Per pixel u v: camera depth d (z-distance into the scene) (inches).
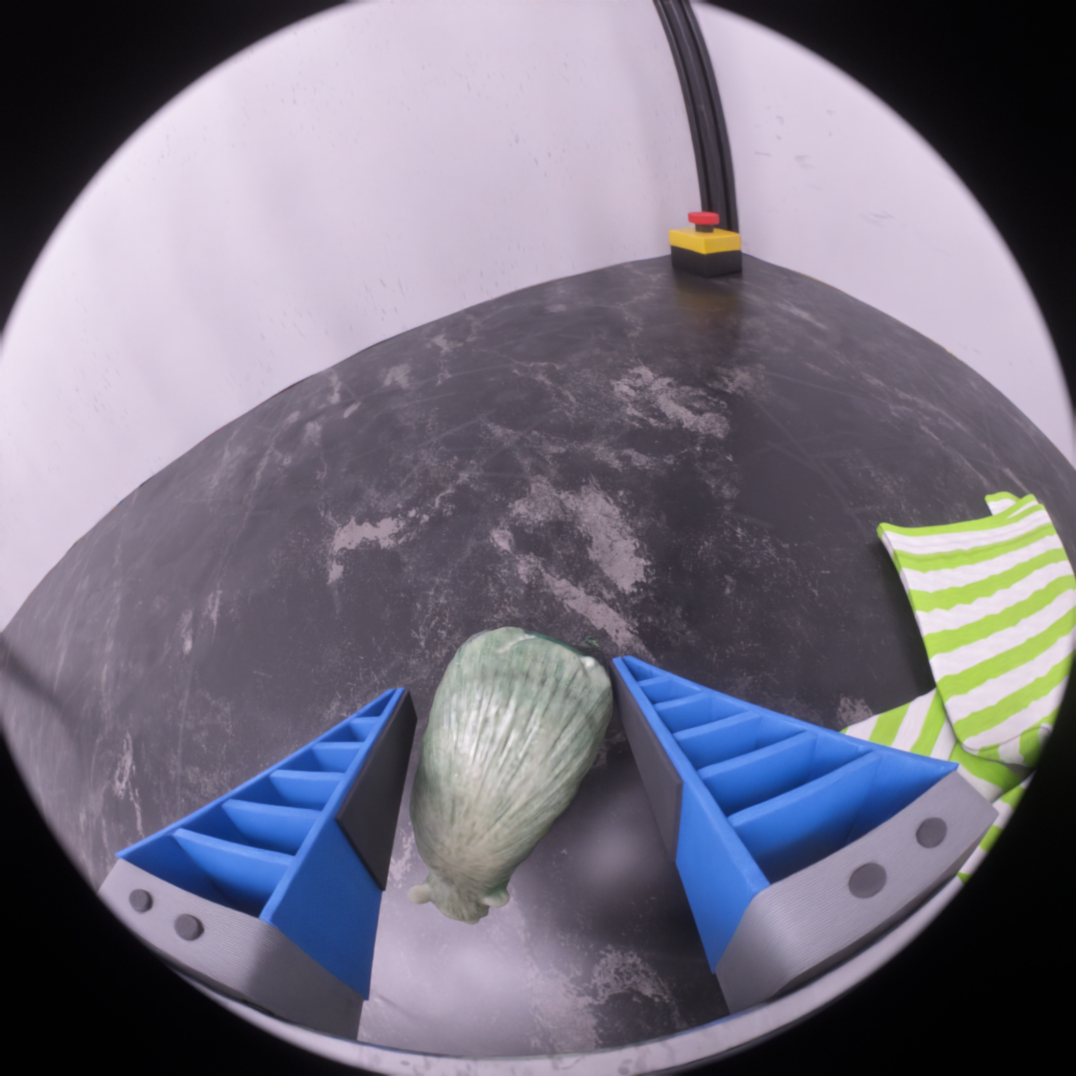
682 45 10.24
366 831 2.22
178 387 15.58
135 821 5.48
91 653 9.55
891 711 4.84
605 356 13.44
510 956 3.97
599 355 13.55
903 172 7.48
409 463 11.60
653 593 7.54
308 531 10.69
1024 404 7.67
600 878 4.64
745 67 9.67
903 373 10.42
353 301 17.32
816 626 6.31
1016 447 7.12
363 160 12.86
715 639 6.69
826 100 7.84
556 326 15.81
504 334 16.21
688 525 8.35
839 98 7.03
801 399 10.29
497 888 2.94
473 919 2.89
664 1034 2.50
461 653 3.46
